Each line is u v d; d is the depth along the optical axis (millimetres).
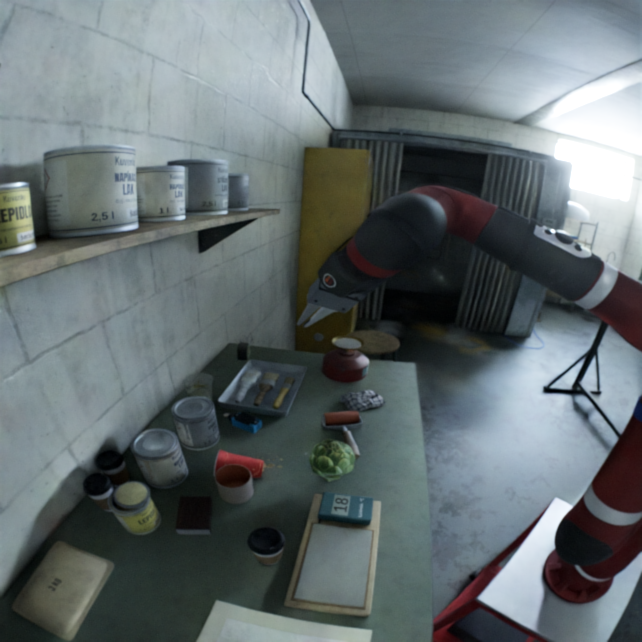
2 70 274
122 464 664
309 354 1424
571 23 1173
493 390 2607
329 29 1954
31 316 507
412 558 571
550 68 1999
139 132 674
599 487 359
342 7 1585
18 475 463
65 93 426
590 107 2622
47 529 507
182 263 1024
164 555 532
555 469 1729
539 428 2124
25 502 466
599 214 4471
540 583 544
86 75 449
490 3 1232
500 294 3456
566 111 3009
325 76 2374
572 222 4632
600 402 2416
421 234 387
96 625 339
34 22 262
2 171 374
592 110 2692
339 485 771
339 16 1710
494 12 1334
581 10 979
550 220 3027
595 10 918
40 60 331
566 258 421
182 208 670
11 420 464
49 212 428
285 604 451
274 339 2275
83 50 405
